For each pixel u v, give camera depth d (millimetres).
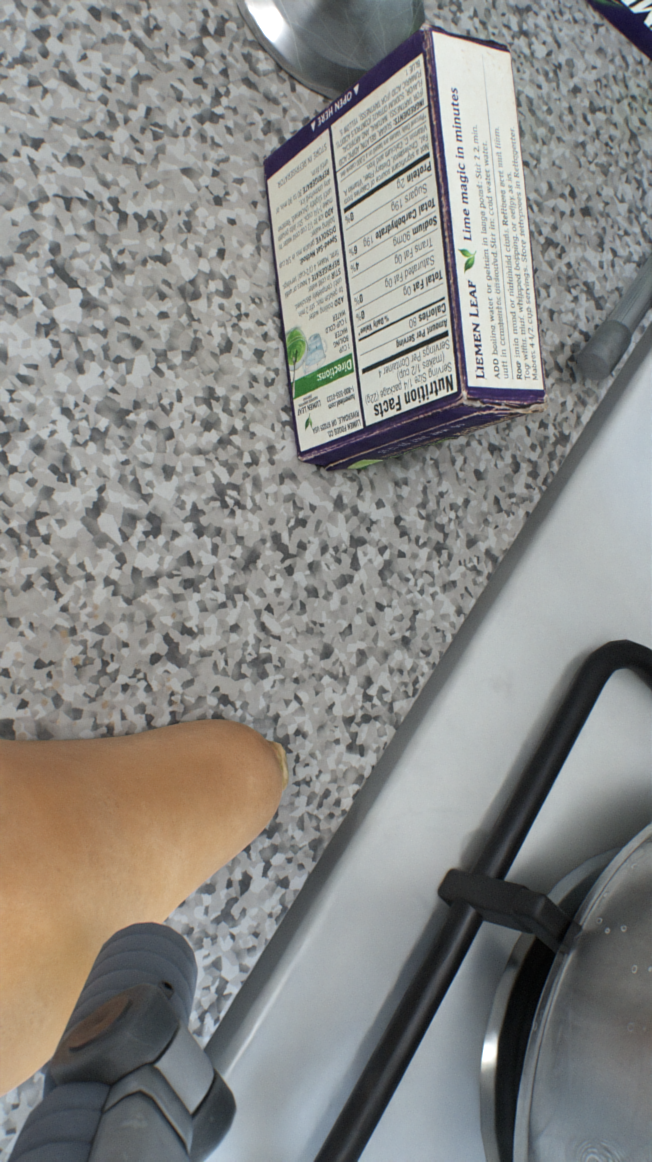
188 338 271
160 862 204
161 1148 104
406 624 301
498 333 233
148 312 265
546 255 347
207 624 266
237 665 269
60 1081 115
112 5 268
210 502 270
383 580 298
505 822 312
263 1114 275
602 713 358
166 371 266
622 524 373
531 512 334
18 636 239
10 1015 169
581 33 368
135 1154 98
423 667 303
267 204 286
